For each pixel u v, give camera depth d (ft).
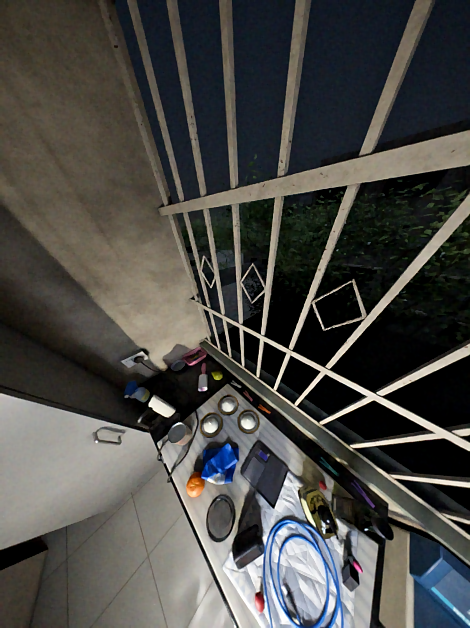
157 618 2.099
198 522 1.525
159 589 2.269
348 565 1.265
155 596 2.226
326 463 1.903
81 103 1.129
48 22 0.929
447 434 0.919
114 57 1.131
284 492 1.689
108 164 1.356
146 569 2.404
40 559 2.425
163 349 2.909
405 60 0.426
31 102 1.007
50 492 1.603
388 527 1.093
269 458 1.921
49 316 1.576
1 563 2.465
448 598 1.191
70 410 1.334
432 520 1.385
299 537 1.433
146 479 3.276
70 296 1.613
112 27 0.973
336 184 0.646
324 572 1.293
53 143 1.130
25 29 0.897
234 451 1.978
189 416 2.395
